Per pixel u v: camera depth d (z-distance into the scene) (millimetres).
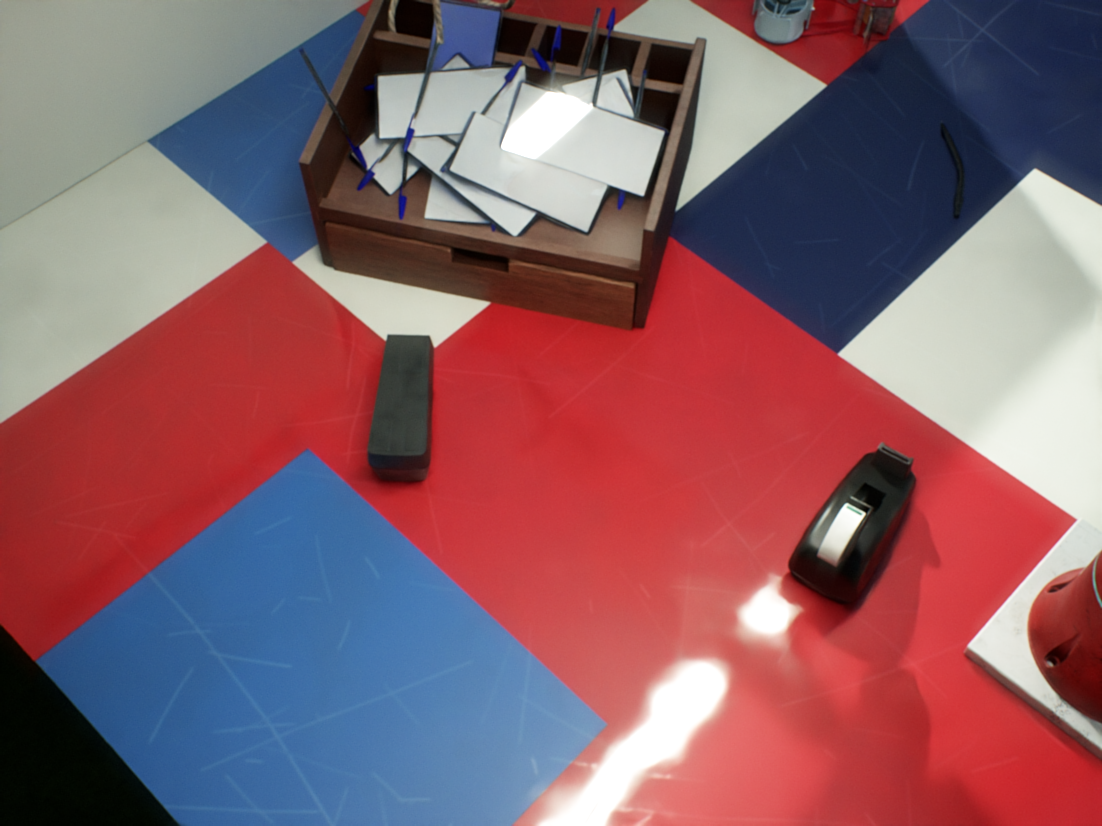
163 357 1408
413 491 1317
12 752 2112
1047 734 1184
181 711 1193
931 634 1235
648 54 1442
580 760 1167
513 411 1371
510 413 1370
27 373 1396
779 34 1652
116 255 1485
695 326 1433
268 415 1368
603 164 1388
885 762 1168
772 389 1387
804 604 1250
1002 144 1580
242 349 1414
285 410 1371
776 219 1518
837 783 1157
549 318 1439
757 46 1676
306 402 1377
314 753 1171
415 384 1311
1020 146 1578
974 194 1537
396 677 1209
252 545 1284
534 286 1405
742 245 1497
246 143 1581
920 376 1396
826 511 1233
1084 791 1157
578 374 1397
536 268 1379
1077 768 1168
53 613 1246
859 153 1574
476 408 1373
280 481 1324
